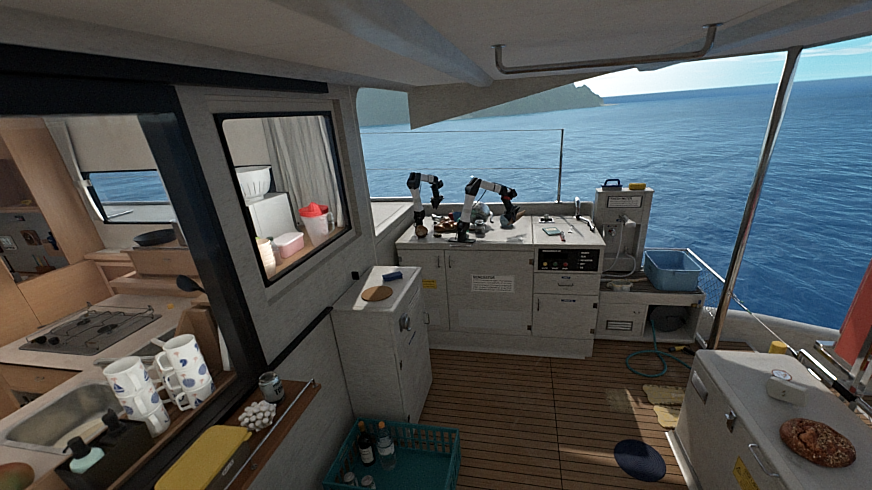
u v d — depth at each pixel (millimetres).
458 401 2421
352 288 2035
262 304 1374
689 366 2579
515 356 2824
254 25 823
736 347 3144
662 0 834
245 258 1285
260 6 692
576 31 1124
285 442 1526
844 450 1216
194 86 1074
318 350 1760
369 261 2323
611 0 804
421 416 2320
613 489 1811
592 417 2233
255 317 1339
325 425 1838
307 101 1699
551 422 2216
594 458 1975
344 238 2077
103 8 648
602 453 2000
